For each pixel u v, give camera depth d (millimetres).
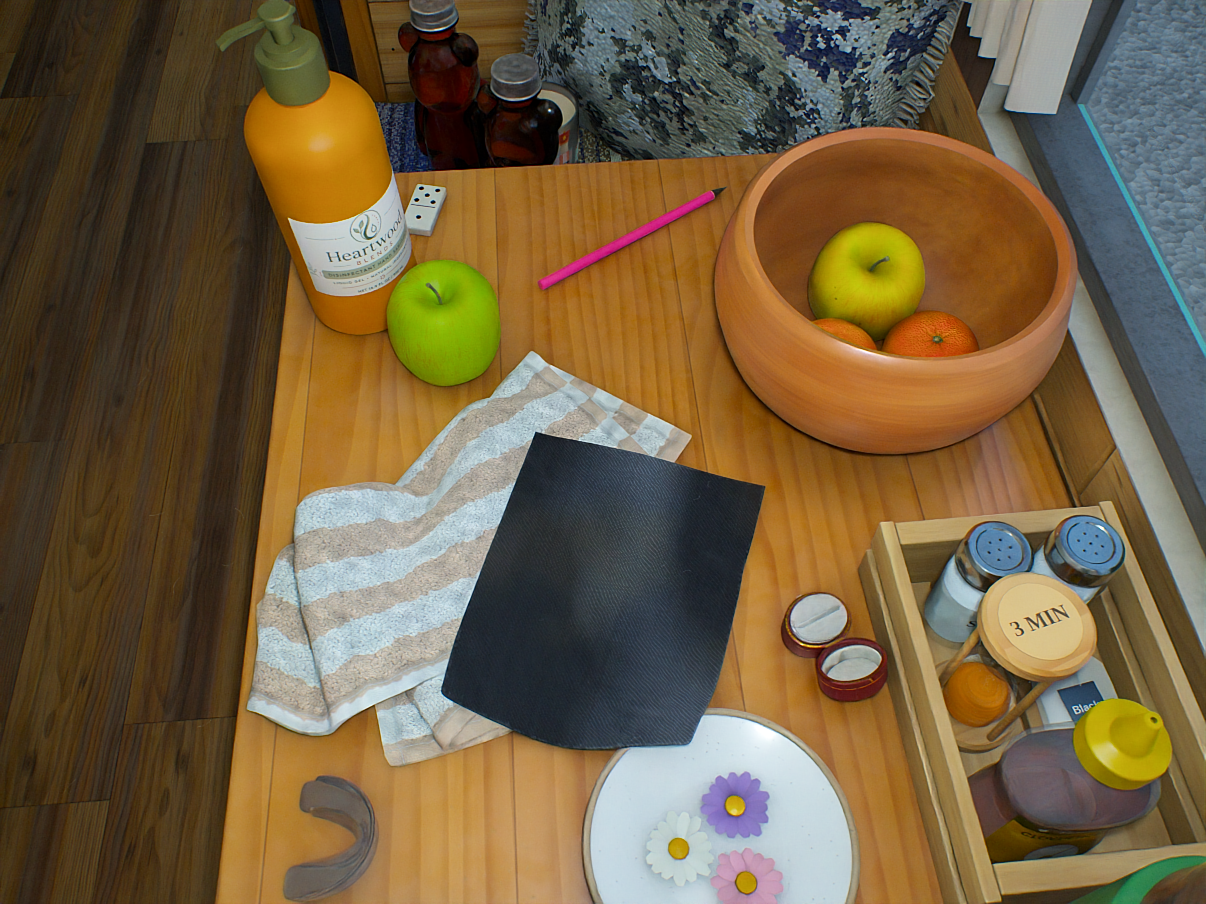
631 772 549
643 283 758
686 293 753
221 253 1784
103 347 1670
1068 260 597
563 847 542
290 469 670
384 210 656
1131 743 413
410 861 538
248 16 2153
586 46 1054
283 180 609
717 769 556
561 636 596
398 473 668
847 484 664
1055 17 597
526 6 1186
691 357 720
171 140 1942
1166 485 591
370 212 645
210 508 1506
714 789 546
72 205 1848
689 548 636
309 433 685
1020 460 674
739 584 622
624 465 658
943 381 561
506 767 565
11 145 1935
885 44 834
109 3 2177
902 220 714
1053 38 607
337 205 627
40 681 1362
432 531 613
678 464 662
